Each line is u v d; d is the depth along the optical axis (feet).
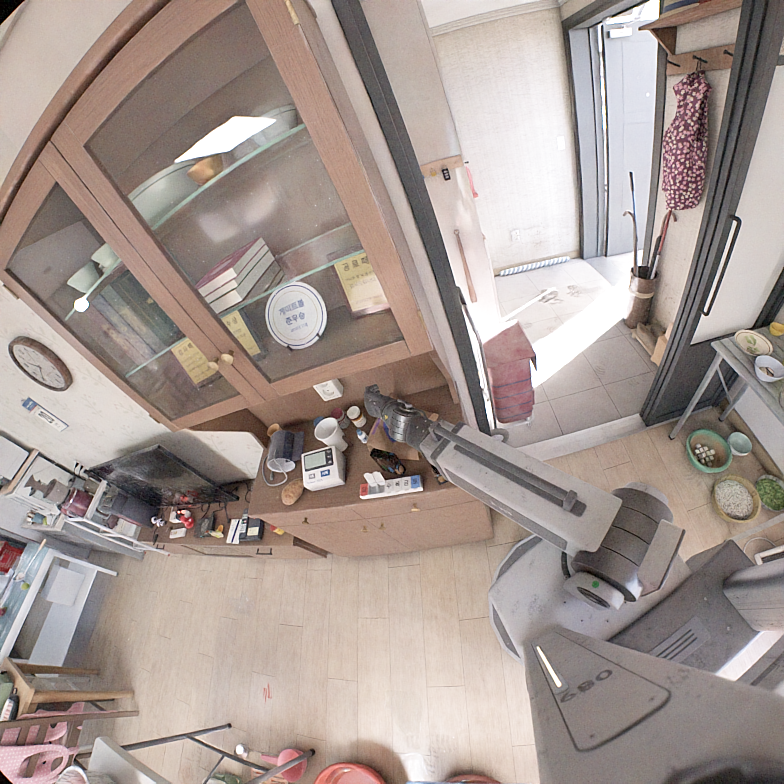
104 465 3.963
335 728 3.176
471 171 7.035
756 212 1.783
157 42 0.583
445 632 3.856
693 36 1.957
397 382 3.456
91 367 2.993
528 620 1.384
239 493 5.170
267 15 0.600
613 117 5.154
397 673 3.605
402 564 4.831
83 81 0.586
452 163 3.934
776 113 1.134
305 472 3.109
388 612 4.327
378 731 3.040
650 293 5.324
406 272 1.593
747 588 0.838
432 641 3.816
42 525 5.043
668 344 3.525
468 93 5.419
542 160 6.641
